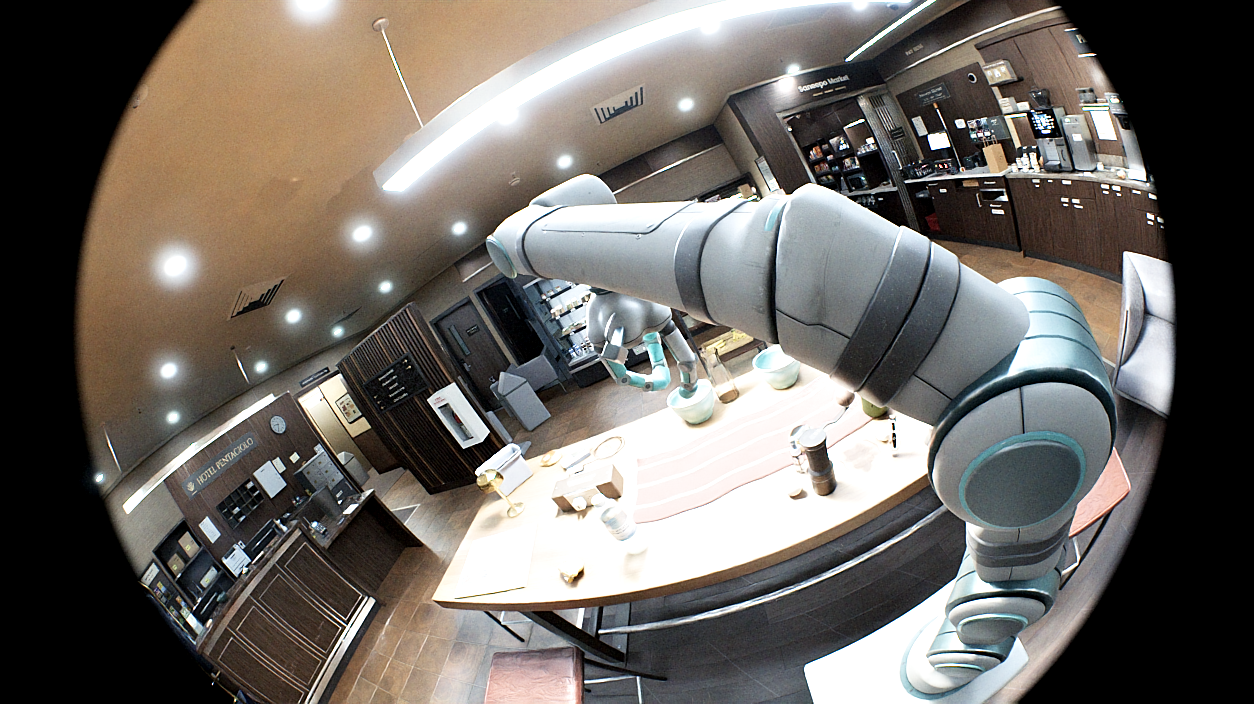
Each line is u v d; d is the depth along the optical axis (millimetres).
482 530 1057
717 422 1082
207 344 1236
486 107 650
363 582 1911
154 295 445
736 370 3208
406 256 3391
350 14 439
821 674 254
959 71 1504
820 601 922
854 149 3890
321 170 1107
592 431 3488
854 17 1524
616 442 1275
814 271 113
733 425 1017
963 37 1087
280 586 1004
